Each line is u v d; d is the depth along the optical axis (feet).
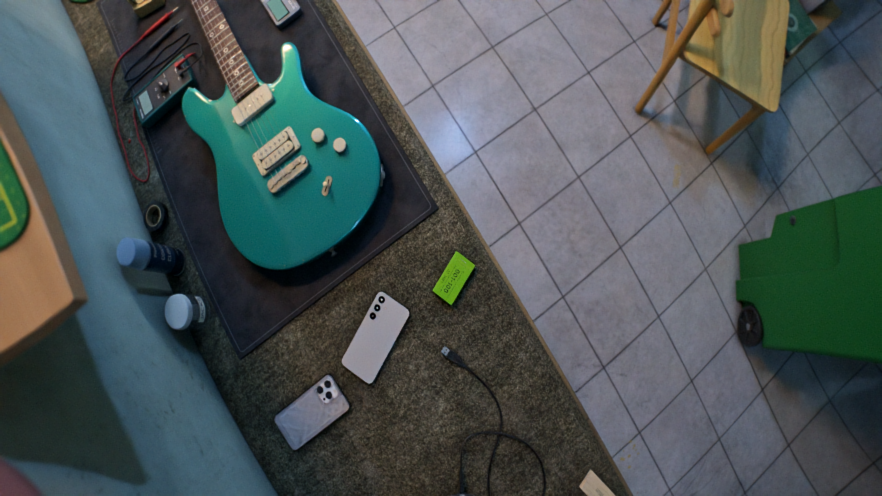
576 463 2.547
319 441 2.526
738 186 5.547
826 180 5.621
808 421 5.155
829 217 3.746
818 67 5.866
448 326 2.632
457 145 5.489
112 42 2.806
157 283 2.480
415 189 2.715
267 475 2.485
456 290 2.611
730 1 3.216
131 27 2.823
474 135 5.510
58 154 2.015
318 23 2.841
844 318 3.487
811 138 5.699
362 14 5.688
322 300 2.630
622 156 5.536
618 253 5.379
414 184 2.718
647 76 5.696
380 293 2.620
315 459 2.511
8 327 0.975
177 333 2.433
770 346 4.552
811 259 3.994
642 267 5.367
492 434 2.560
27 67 2.138
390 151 2.740
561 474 2.536
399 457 2.529
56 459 1.245
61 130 2.134
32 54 2.238
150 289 2.364
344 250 2.659
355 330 2.615
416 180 2.722
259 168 2.482
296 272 2.635
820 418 5.163
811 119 5.741
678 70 5.731
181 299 2.330
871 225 3.251
